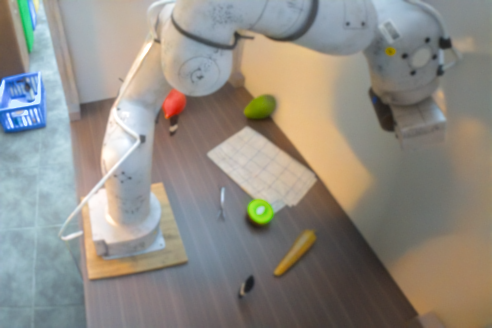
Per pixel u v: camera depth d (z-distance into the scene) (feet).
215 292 1.382
